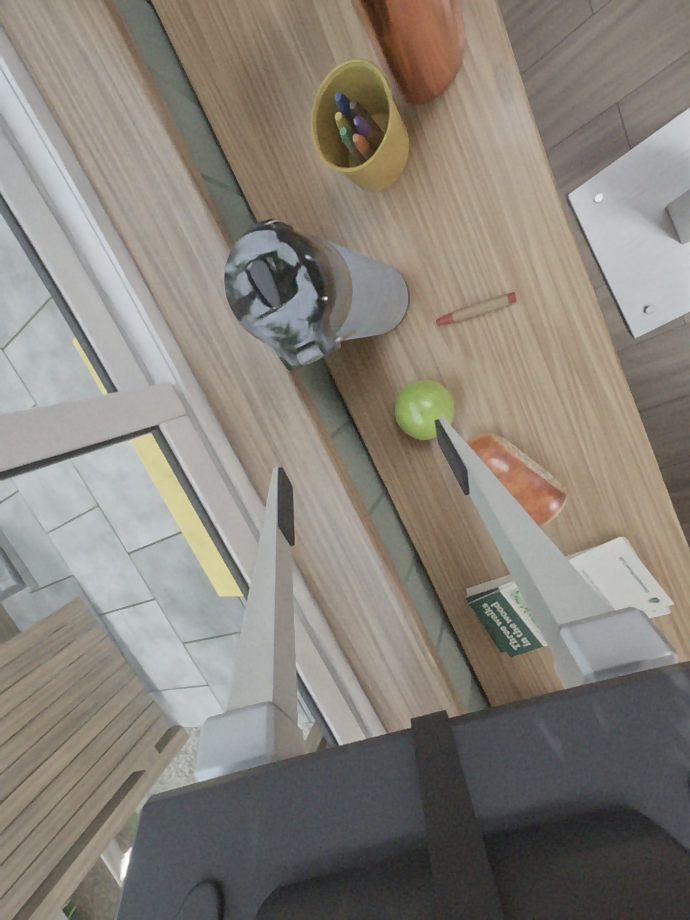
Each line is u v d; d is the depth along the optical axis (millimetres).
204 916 53
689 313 996
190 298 380
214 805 62
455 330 465
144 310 386
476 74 385
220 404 407
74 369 1860
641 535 463
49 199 380
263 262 255
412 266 459
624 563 457
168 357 392
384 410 528
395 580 406
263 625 108
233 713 90
